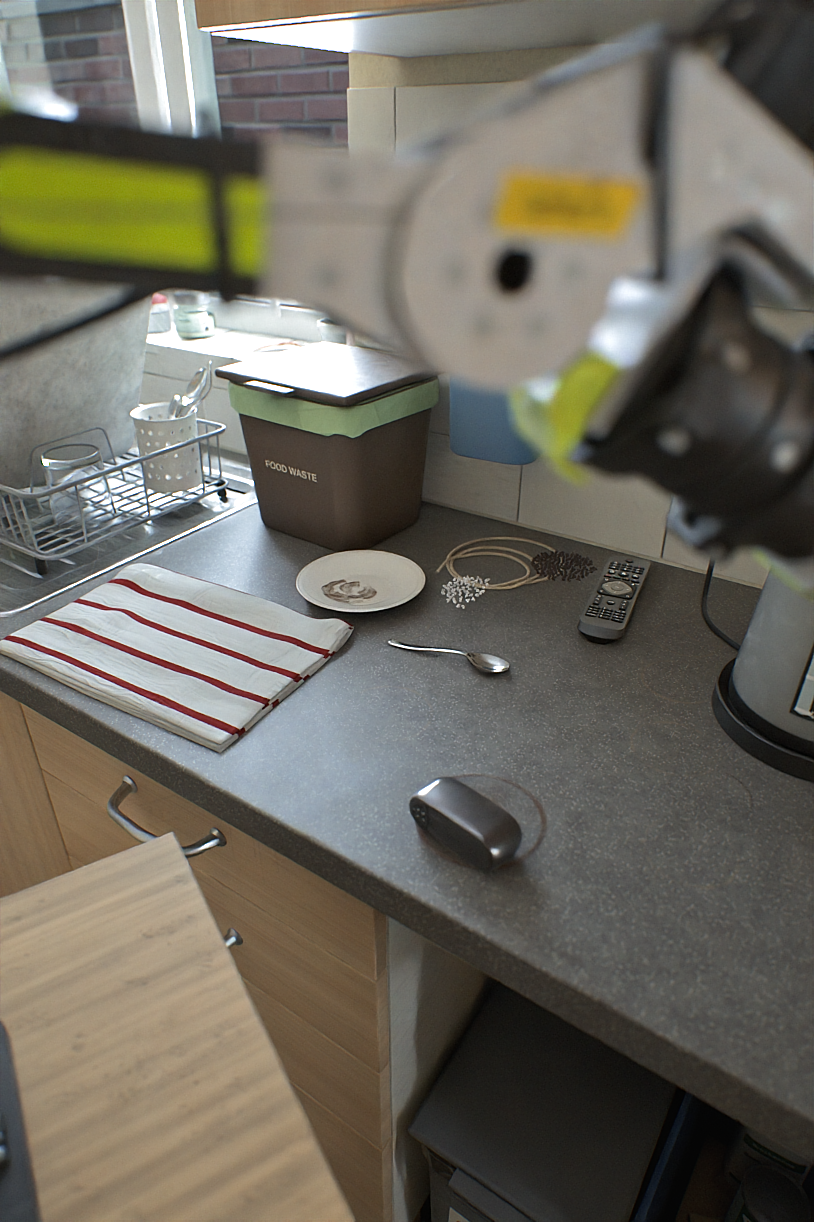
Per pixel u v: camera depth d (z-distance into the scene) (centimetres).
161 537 105.8
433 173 17.4
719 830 60.8
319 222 17.4
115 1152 40.6
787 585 63.8
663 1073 48.2
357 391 89.3
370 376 95.0
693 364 20.5
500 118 22.5
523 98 22.4
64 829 98.6
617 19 64.0
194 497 112.0
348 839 60.1
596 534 103.2
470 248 17.9
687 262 20.9
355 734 70.8
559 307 18.9
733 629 85.9
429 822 59.4
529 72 85.1
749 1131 96.3
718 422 20.9
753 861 58.2
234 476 125.2
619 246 18.5
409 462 102.7
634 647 82.9
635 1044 48.5
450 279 18.1
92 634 84.4
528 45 80.8
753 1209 100.2
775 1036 46.8
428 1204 118.4
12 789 103.2
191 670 78.5
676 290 20.9
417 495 107.3
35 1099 42.8
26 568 98.9
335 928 70.2
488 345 19.1
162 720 71.8
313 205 17.2
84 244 16.3
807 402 22.8
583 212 17.9
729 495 24.1
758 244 20.8
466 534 107.0
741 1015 47.9
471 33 71.9
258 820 63.3
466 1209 82.2
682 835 60.4
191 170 16.2
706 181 18.2
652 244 18.7
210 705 73.5
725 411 20.8
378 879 57.1
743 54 19.6
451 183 17.1
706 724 71.9
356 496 96.9
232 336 140.7
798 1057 45.7
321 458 95.2
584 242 18.3
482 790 64.6
